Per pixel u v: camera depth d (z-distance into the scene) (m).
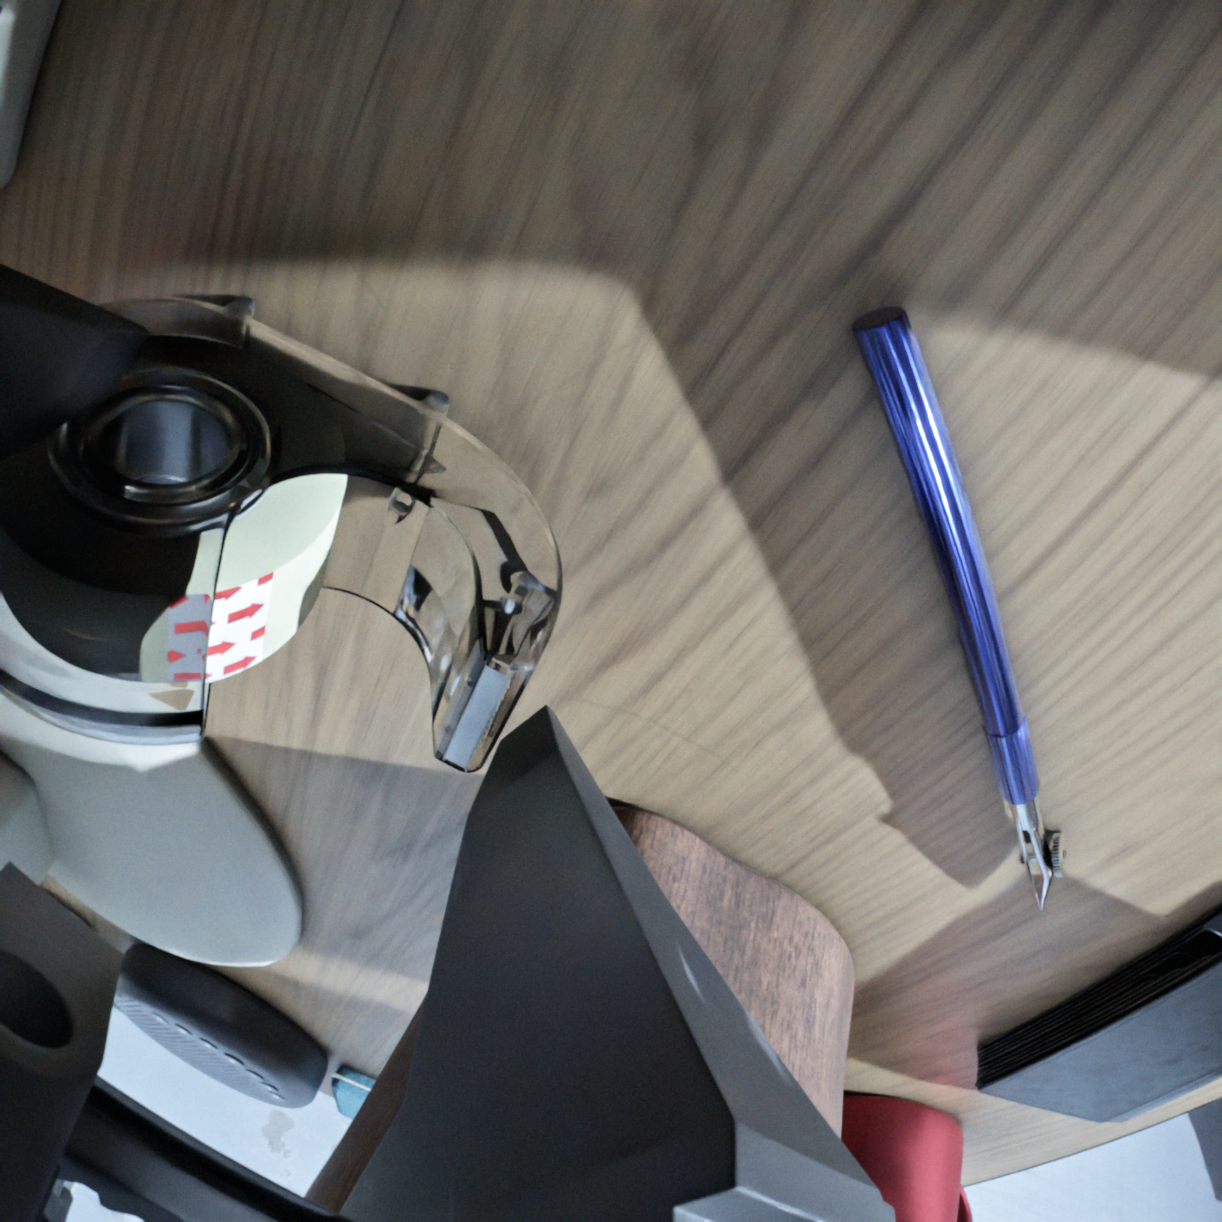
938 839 0.180
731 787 0.184
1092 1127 0.270
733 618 0.155
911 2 0.086
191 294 0.137
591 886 0.090
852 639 0.152
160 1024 0.364
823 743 0.169
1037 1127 0.275
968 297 0.109
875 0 0.087
